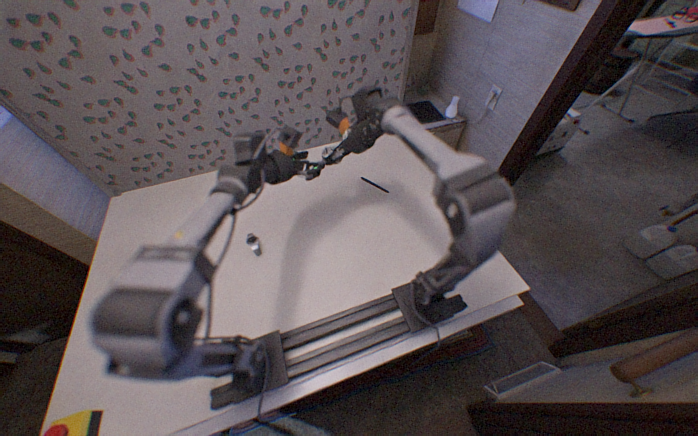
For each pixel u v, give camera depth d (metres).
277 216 0.943
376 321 0.706
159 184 1.066
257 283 0.784
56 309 1.305
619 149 2.460
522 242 1.860
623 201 2.067
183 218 0.950
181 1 0.681
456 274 0.446
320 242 0.869
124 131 0.873
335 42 0.881
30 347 1.494
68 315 1.375
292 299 0.750
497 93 1.320
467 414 1.261
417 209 0.945
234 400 0.567
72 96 0.756
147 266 0.294
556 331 1.480
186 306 0.287
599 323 1.250
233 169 0.459
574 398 0.801
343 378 0.628
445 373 1.376
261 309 0.735
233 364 0.426
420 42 1.652
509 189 0.351
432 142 0.412
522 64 1.158
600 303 1.578
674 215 1.803
